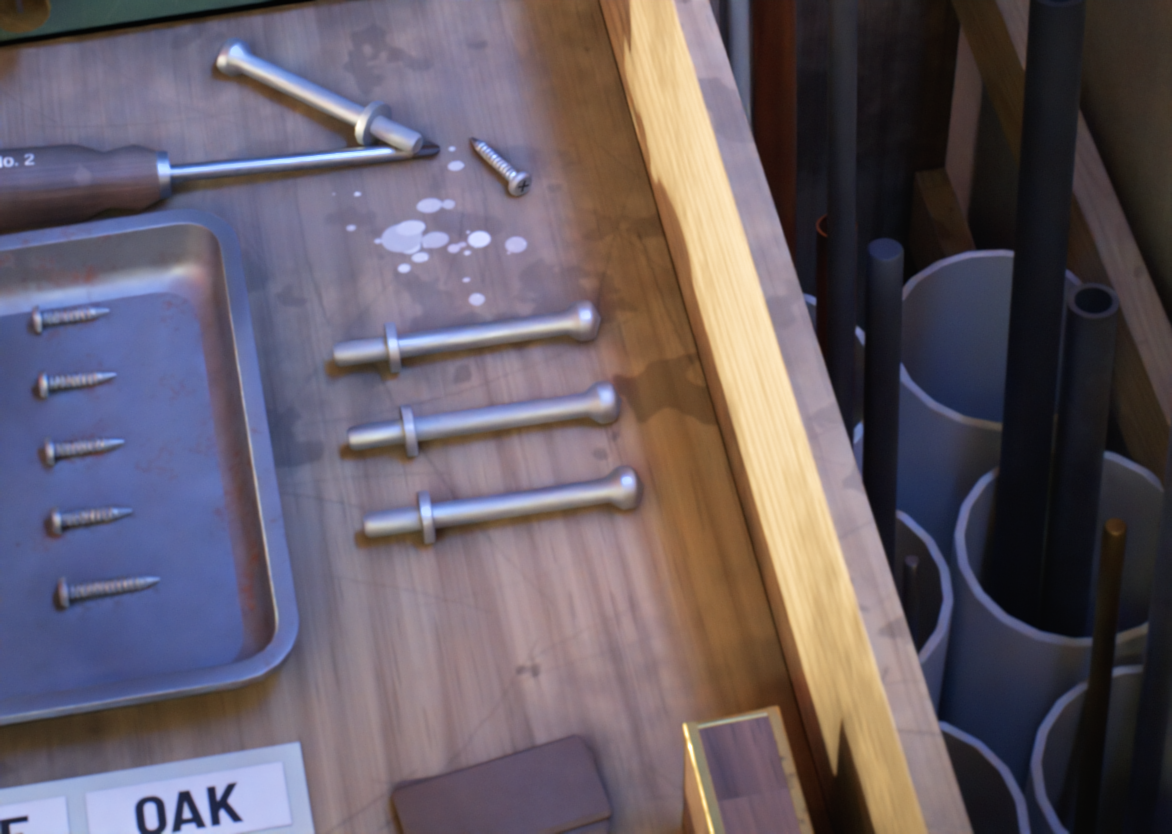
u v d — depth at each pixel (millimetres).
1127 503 1264
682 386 984
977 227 1649
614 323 1002
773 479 883
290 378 985
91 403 972
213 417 968
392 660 907
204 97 1075
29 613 913
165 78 1082
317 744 886
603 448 966
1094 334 1186
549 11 1107
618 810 871
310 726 890
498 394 981
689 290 994
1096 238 1292
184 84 1080
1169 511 1109
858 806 821
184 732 888
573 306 992
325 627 916
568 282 1015
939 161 1613
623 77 1078
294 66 1086
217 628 910
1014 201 1563
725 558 935
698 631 916
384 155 1049
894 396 1039
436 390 982
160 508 942
